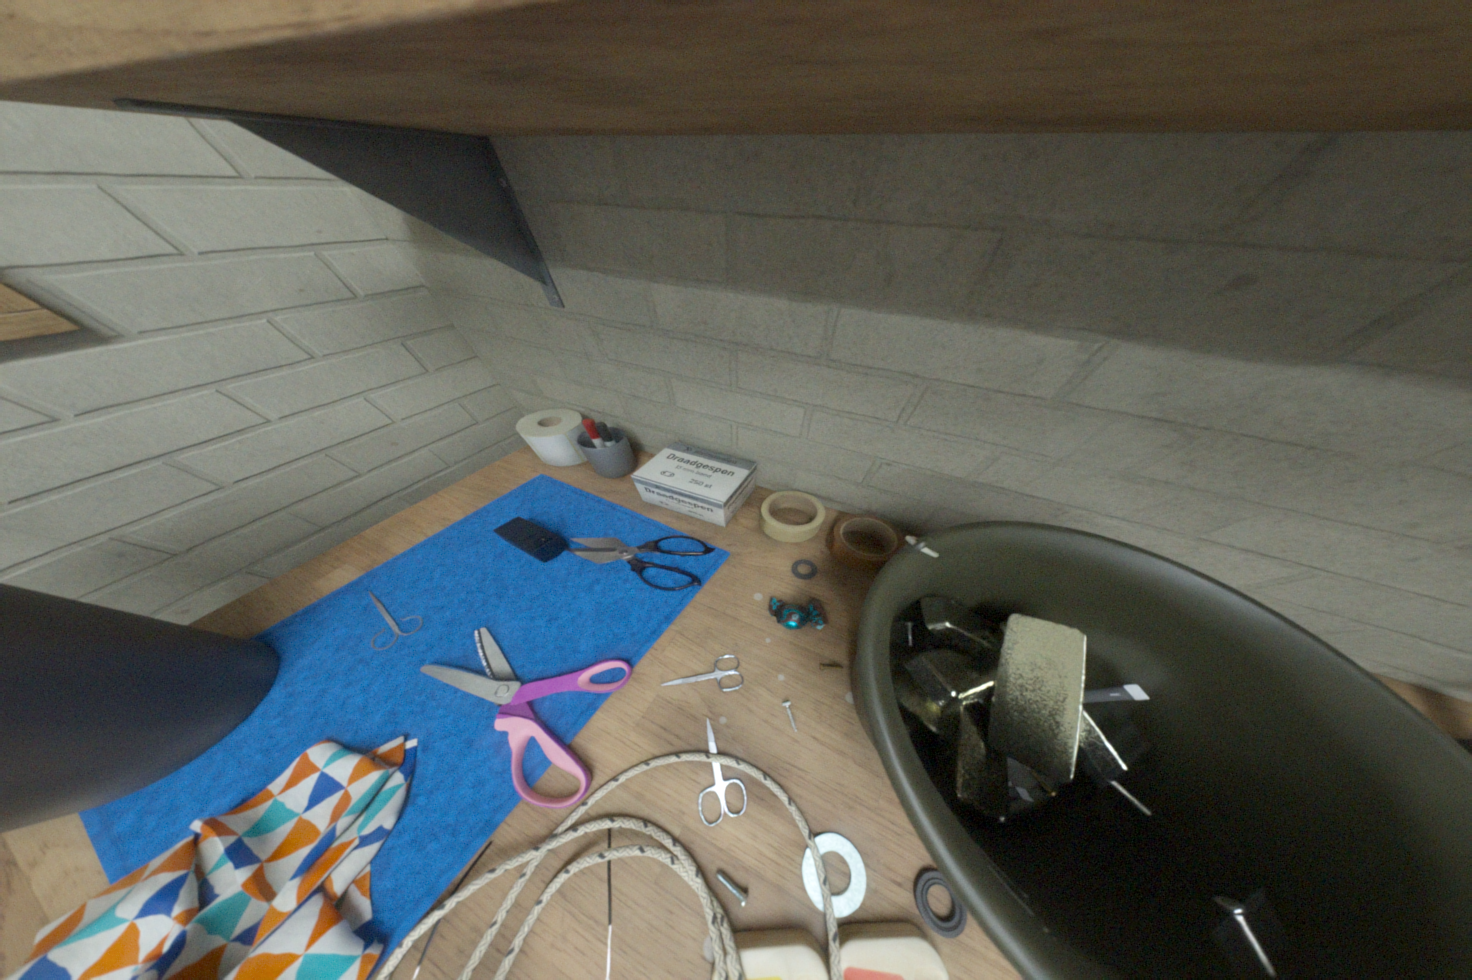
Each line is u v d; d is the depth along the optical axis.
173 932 0.234
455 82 0.129
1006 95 0.120
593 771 0.320
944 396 0.346
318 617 0.419
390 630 0.409
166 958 0.218
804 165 0.247
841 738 0.344
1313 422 0.248
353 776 0.299
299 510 0.544
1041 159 0.202
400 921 0.251
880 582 0.249
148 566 0.444
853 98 0.131
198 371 0.411
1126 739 0.282
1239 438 0.274
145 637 0.295
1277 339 0.222
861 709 0.326
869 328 0.321
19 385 0.331
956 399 0.343
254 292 0.419
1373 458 0.251
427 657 0.388
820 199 0.258
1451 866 0.163
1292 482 0.284
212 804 0.294
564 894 0.265
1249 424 0.264
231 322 0.415
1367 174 0.166
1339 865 0.183
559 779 0.315
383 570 0.470
